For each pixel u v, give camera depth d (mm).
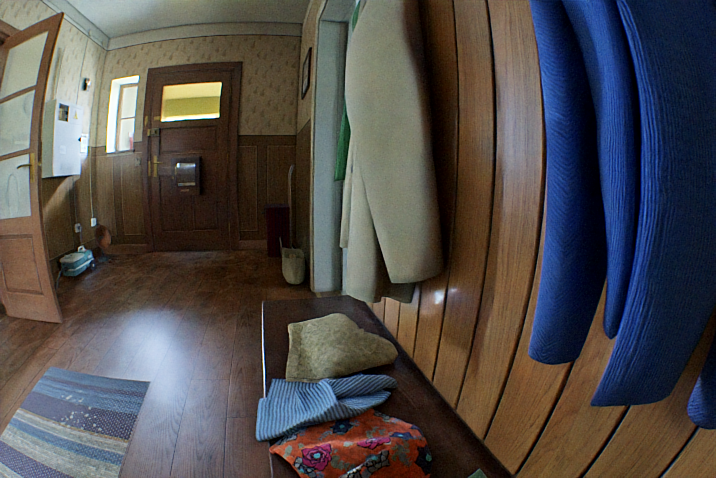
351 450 353
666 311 84
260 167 3178
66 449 436
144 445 646
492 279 393
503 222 370
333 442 375
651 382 87
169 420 806
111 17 1813
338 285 2246
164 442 695
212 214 3111
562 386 257
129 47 2356
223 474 639
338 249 2193
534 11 163
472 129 420
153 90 2603
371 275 542
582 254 174
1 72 639
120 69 2385
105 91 2376
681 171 74
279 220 2660
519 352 331
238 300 1960
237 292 2095
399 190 480
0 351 626
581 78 164
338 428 422
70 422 562
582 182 169
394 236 490
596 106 154
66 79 1612
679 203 77
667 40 63
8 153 844
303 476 323
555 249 180
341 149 837
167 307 1716
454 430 433
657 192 84
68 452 430
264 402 495
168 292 1953
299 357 656
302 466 332
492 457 355
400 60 462
